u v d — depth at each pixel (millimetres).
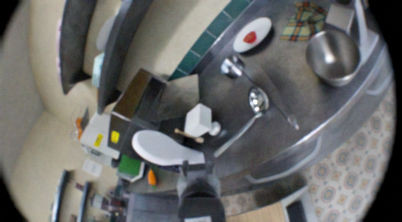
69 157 1128
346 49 83
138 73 567
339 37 86
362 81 62
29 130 688
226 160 301
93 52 634
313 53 154
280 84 252
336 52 112
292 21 253
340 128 187
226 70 472
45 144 886
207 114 351
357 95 77
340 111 106
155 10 505
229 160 293
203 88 632
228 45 604
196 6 497
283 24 291
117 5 448
